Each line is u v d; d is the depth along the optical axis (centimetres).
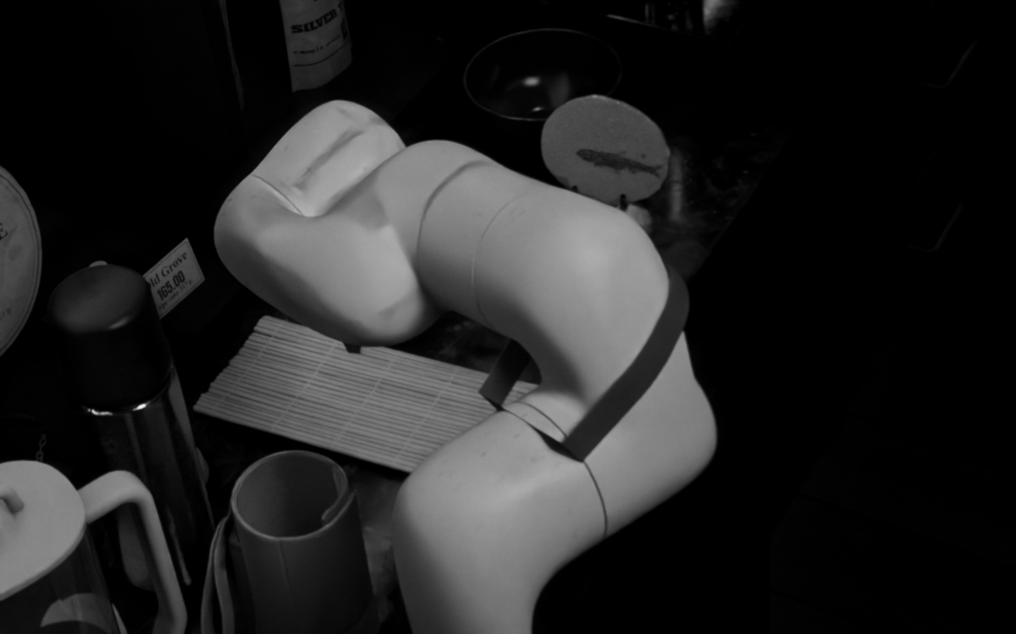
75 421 131.9
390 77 181.1
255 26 192.0
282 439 151.0
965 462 235.7
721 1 172.4
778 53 182.0
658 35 171.8
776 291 200.0
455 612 93.8
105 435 130.1
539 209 95.2
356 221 103.4
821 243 208.4
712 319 167.9
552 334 93.5
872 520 231.7
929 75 226.1
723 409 176.6
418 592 95.2
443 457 95.1
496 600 93.0
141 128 160.7
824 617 222.4
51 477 120.9
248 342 158.9
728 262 167.4
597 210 93.9
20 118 170.3
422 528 93.6
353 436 148.7
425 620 95.9
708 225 160.7
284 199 111.3
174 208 164.7
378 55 184.2
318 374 154.8
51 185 173.7
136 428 129.6
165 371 129.2
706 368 169.9
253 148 176.7
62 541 116.6
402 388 151.7
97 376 126.9
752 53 176.4
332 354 155.9
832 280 215.3
